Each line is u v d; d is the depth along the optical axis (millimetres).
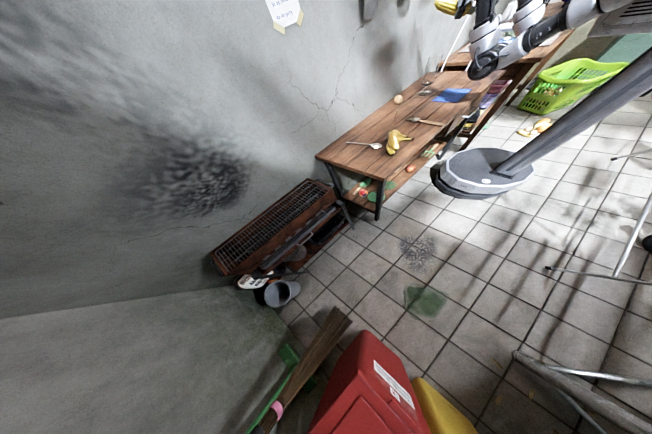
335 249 1226
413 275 1008
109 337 483
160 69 318
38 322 428
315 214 683
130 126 339
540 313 790
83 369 402
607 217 940
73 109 283
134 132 348
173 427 403
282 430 526
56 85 260
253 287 977
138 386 430
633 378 602
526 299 828
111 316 532
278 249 666
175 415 422
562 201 1047
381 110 867
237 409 507
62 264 409
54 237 369
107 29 259
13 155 273
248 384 589
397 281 1010
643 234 862
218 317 774
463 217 1135
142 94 323
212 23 324
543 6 555
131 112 328
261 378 635
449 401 706
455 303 886
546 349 723
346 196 1230
